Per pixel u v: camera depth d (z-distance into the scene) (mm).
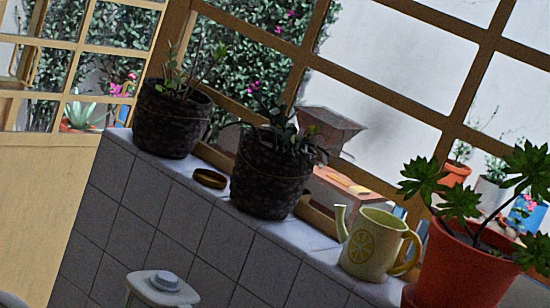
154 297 1591
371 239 1619
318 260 1659
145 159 1887
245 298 1750
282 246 1697
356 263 1635
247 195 1731
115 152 1935
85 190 1990
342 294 1626
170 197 1851
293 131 1754
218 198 1788
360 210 1648
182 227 1835
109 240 1953
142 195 1895
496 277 1474
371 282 1641
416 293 1556
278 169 1703
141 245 1901
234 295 1765
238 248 1756
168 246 1858
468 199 1545
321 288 1651
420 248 1611
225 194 1817
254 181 1721
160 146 1874
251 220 1740
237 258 1758
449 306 1501
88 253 1990
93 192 1976
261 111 1764
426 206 1573
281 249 1699
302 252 1676
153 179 1877
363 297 1601
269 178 1712
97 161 1967
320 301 1653
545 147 1486
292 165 1707
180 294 1635
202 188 1809
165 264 1864
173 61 1881
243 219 1748
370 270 1632
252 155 1715
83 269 2000
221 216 1778
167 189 1856
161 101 1845
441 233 1490
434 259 1509
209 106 1888
